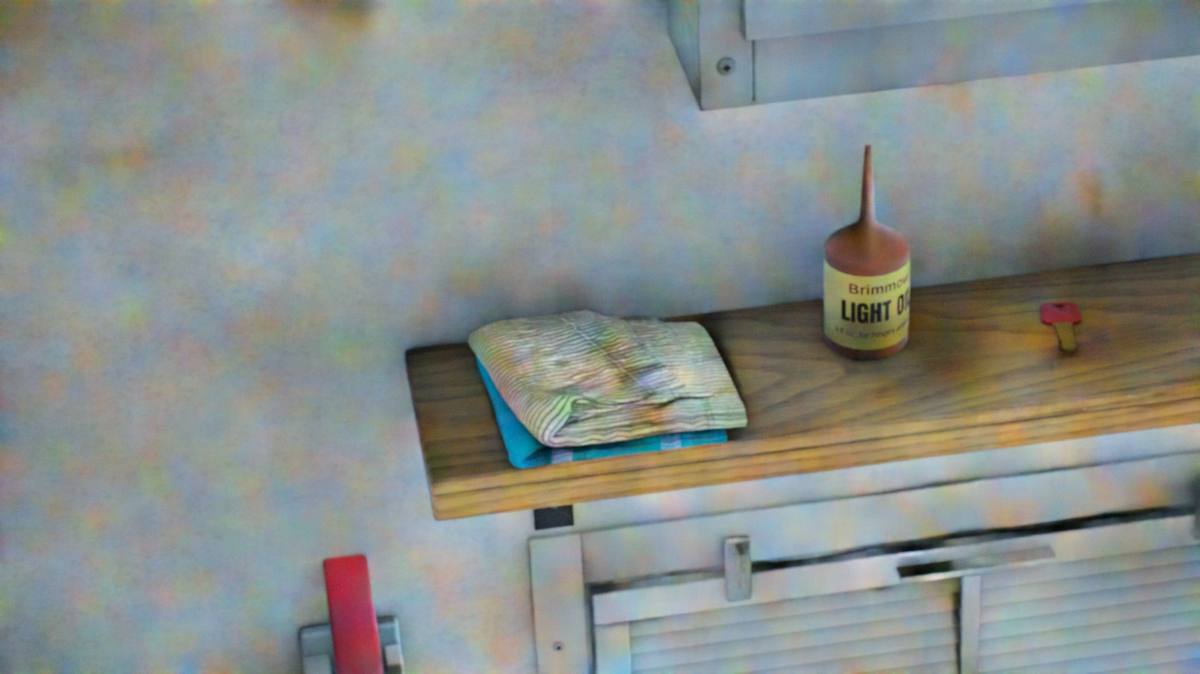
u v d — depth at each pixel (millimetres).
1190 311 1566
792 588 1692
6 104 1446
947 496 1683
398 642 1666
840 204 1564
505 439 1468
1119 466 1693
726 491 1659
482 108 1494
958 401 1497
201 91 1461
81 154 1469
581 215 1540
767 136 1532
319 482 1606
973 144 1557
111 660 1650
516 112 1499
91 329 1527
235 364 1554
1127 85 1553
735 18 1387
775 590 1691
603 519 1655
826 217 1567
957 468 1678
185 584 1629
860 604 1710
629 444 1464
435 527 1637
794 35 1384
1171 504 1716
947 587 1716
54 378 1540
